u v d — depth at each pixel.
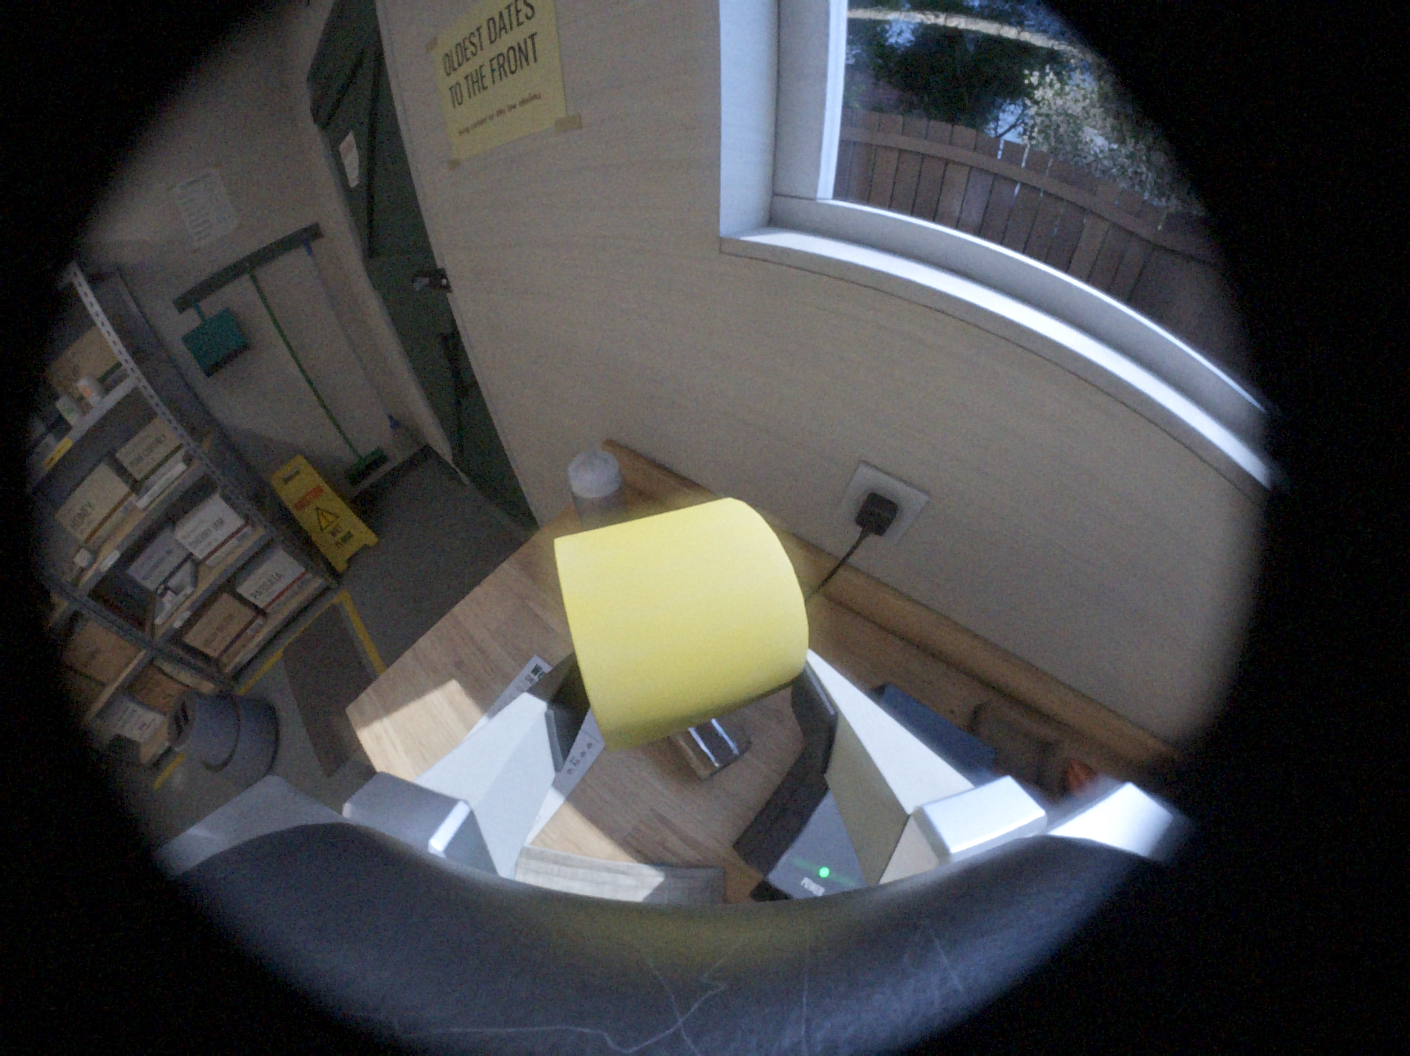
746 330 0.343
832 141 0.271
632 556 0.090
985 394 0.221
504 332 0.648
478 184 0.426
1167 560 0.134
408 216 0.650
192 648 0.944
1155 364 0.142
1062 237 0.859
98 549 0.498
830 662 0.414
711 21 0.153
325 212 0.999
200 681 0.929
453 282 0.657
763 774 0.331
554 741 0.075
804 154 0.274
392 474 1.959
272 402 1.223
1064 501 0.205
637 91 0.229
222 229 0.709
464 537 1.694
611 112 0.256
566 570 0.086
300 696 1.077
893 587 0.410
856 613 0.456
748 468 0.465
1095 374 0.145
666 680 0.076
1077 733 0.253
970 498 0.277
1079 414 0.167
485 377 0.840
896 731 0.055
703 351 0.395
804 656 0.087
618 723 0.074
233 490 0.926
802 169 0.287
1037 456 0.209
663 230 0.323
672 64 0.196
